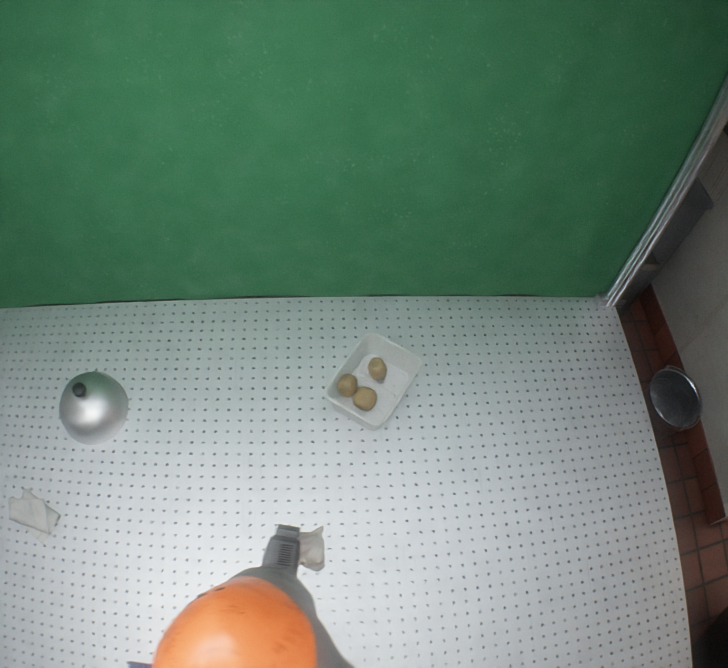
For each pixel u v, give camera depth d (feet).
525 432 3.800
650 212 3.603
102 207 3.243
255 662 1.039
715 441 5.841
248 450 3.575
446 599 3.129
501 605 3.115
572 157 3.172
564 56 2.510
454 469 3.605
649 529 3.406
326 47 2.460
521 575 3.227
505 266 4.089
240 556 3.189
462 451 3.677
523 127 2.963
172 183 3.150
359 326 4.155
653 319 7.311
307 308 4.210
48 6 1.944
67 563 3.003
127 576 3.025
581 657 2.912
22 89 2.346
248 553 3.205
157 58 2.381
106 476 3.369
